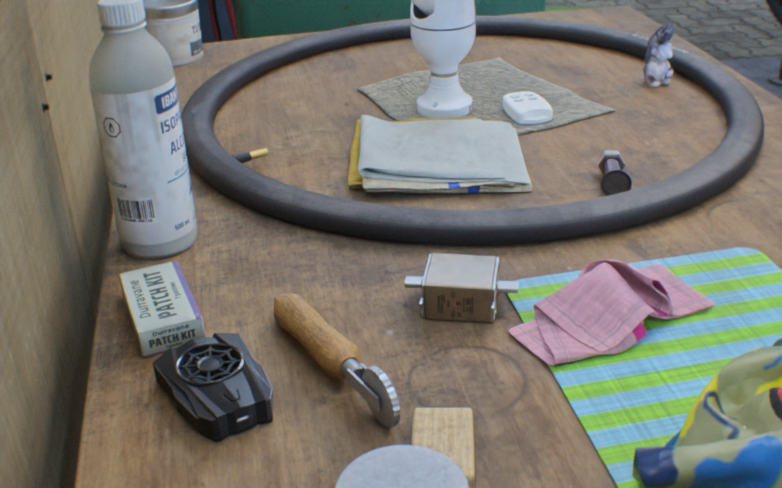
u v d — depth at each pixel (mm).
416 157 858
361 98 1040
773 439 418
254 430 548
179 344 621
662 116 964
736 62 3620
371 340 626
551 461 515
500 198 807
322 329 592
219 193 837
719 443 428
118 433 548
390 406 527
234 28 2452
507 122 948
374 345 621
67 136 800
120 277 669
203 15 2523
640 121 953
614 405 553
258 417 549
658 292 610
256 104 1036
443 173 814
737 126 880
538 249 726
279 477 512
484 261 655
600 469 508
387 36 1224
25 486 515
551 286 674
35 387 574
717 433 464
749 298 649
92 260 854
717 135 916
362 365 565
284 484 507
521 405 560
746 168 824
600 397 560
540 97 973
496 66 1114
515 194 813
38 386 582
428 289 632
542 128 937
